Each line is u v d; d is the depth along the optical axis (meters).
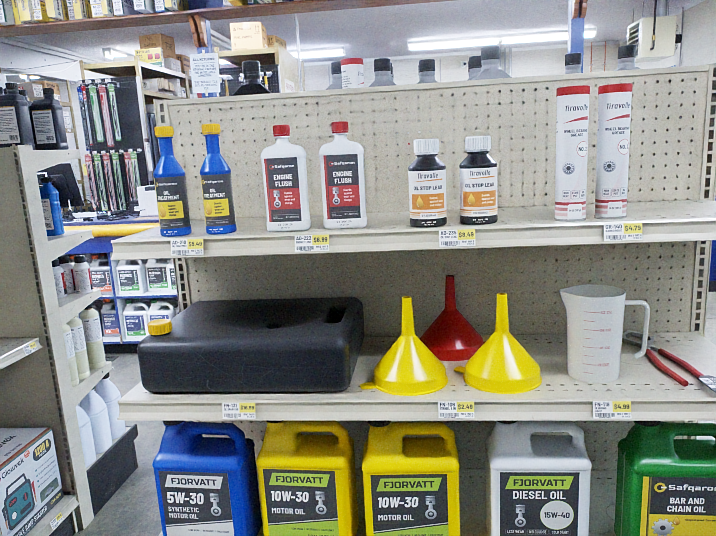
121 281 4.218
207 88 4.417
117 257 1.124
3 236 2.075
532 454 1.126
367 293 1.417
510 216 1.174
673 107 1.256
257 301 1.376
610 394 1.049
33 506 2.077
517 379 1.073
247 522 1.209
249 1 4.040
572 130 1.023
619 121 1.022
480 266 1.374
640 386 1.075
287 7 4.121
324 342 1.089
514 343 1.110
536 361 1.222
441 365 1.138
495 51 1.434
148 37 6.460
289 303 1.348
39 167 2.130
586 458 1.109
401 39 7.695
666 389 1.058
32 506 2.071
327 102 1.388
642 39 6.211
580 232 1.033
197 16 4.188
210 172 1.114
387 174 1.351
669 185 1.291
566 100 1.018
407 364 1.102
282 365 1.103
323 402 1.089
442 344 1.259
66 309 2.265
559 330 1.387
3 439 2.116
